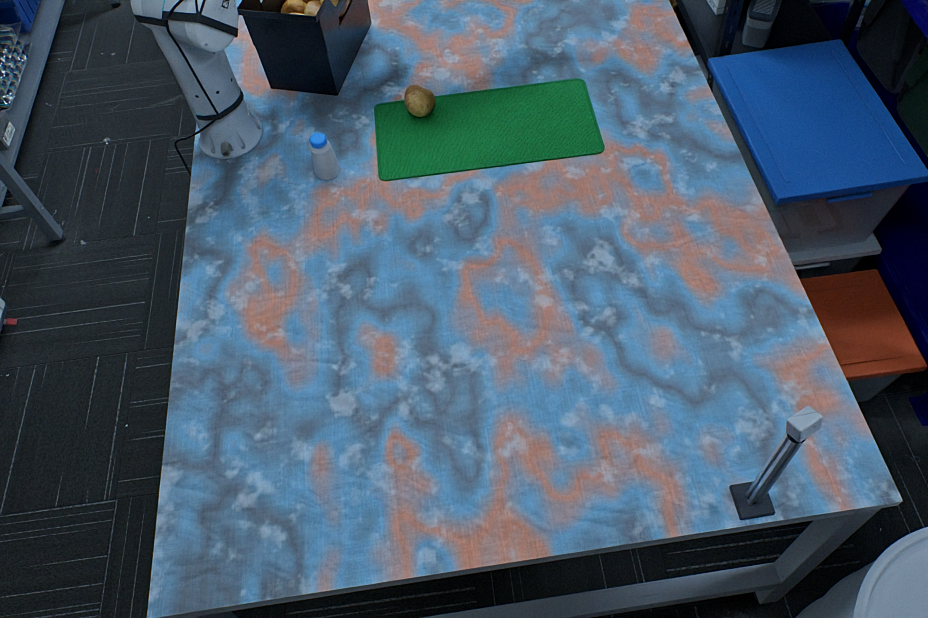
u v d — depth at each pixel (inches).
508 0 85.04
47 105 126.45
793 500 51.98
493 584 79.37
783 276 62.23
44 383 96.37
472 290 63.34
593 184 69.06
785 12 97.42
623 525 51.74
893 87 103.60
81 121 123.71
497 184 69.77
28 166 118.60
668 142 71.40
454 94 76.70
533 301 62.36
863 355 80.68
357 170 71.84
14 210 103.59
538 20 82.74
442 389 58.36
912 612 48.96
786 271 62.49
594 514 52.28
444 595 79.05
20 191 100.35
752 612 76.33
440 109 75.60
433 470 54.76
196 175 72.77
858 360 80.28
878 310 83.63
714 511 51.89
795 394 56.34
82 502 87.17
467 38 81.76
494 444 55.59
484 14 83.90
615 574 79.18
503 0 85.10
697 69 76.80
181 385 59.96
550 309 61.83
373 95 77.59
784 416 55.43
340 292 64.05
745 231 65.03
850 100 82.67
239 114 71.79
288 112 76.94
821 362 57.68
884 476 52.52
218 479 55.38
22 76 118.53
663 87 75.63
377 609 78.68
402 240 66.78
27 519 86.44
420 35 82.54
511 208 68.06
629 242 65.14
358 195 70.06
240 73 80.82
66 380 96.42
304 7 77.76
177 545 52.84
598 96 75.48
